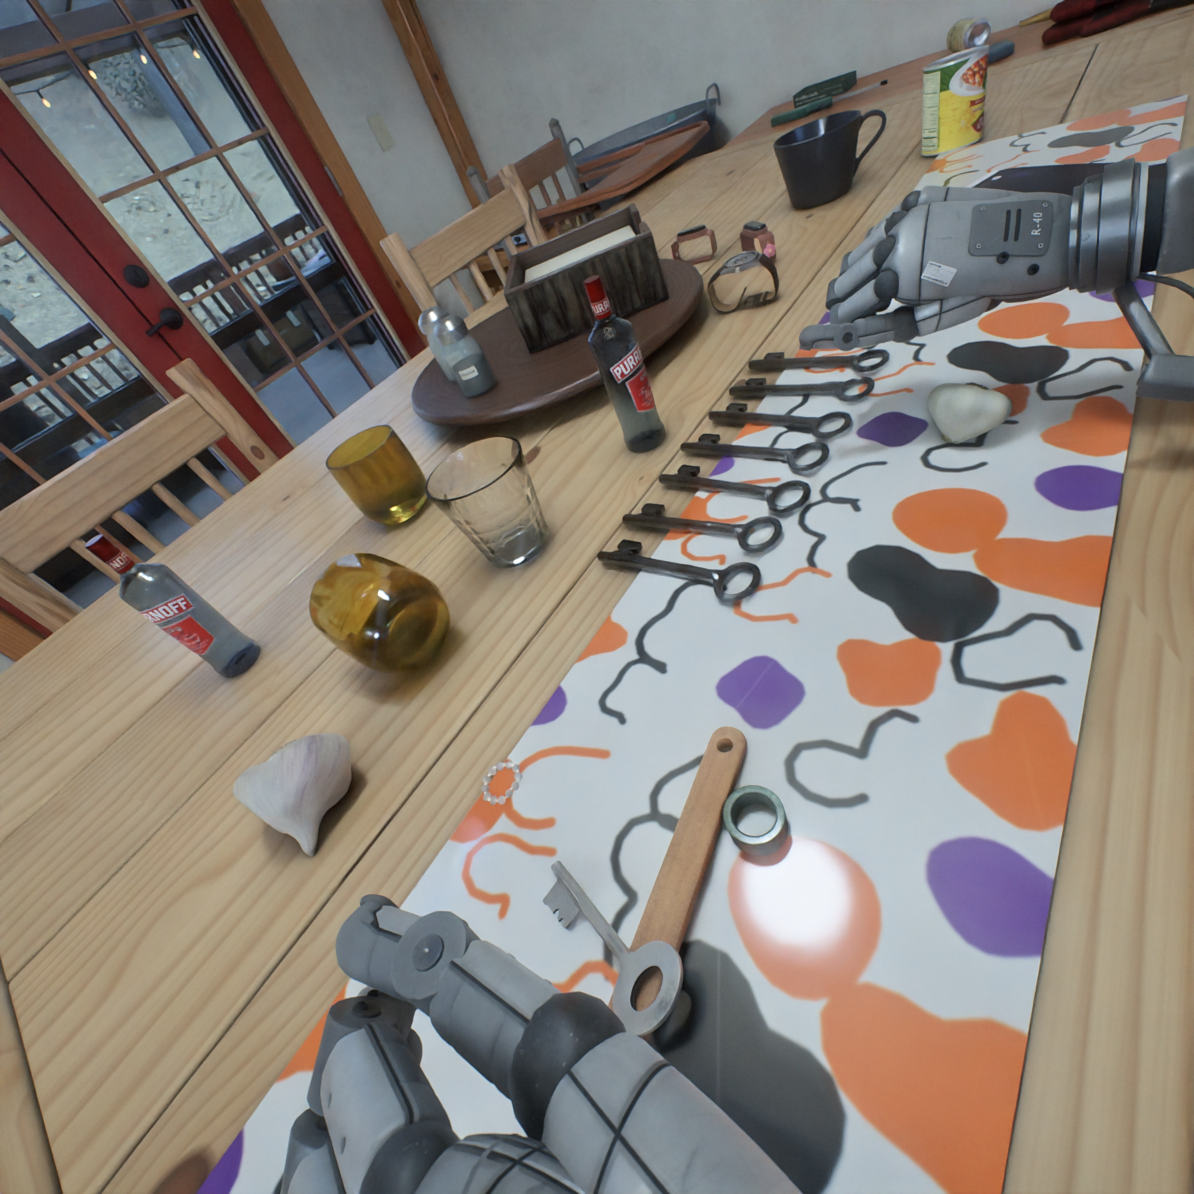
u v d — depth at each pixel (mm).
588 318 715
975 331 493
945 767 262
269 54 2022
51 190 1689
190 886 372
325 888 336
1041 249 326
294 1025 287
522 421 700
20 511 844
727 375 600
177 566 762
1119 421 368
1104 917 211
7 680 697
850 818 261
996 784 250
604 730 341
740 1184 77
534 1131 94
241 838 386
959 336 496
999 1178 176
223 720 486
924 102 819
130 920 370
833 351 552
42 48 1632
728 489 450
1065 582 304
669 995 218
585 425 633
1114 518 320
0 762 567
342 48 2213
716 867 266
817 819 265
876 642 318
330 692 462
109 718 553
